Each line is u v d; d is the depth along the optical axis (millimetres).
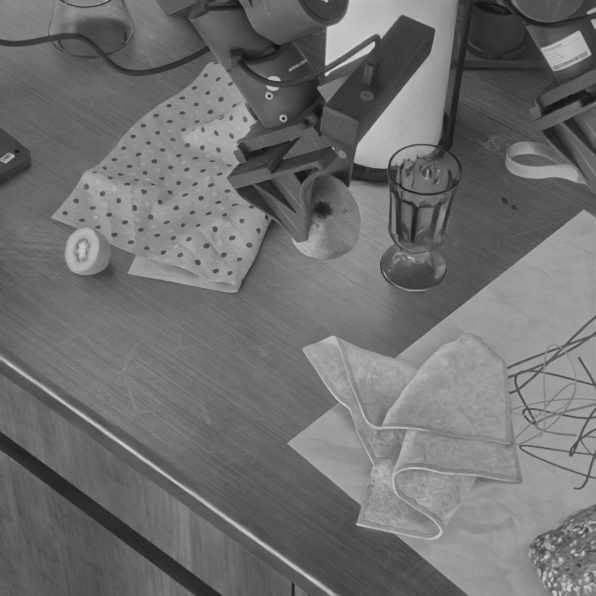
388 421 1315
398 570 1245
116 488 1446
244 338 1405
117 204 1509
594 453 1325
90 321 1415
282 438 1330
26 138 1578
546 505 1288
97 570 1616
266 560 1273
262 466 1310
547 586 1224
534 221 1513
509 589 1234
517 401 1361
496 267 1470
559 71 1223
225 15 1112
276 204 1201
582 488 1301
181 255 1455
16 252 1471
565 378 1380
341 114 1064
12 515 1687
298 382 1372
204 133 1558
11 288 1440
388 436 1330
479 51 1655
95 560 1602
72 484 1563
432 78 1475
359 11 1408
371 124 1089
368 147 1527
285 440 1329
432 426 1315
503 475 1300
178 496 1312
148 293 1439
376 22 1407
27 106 1611
